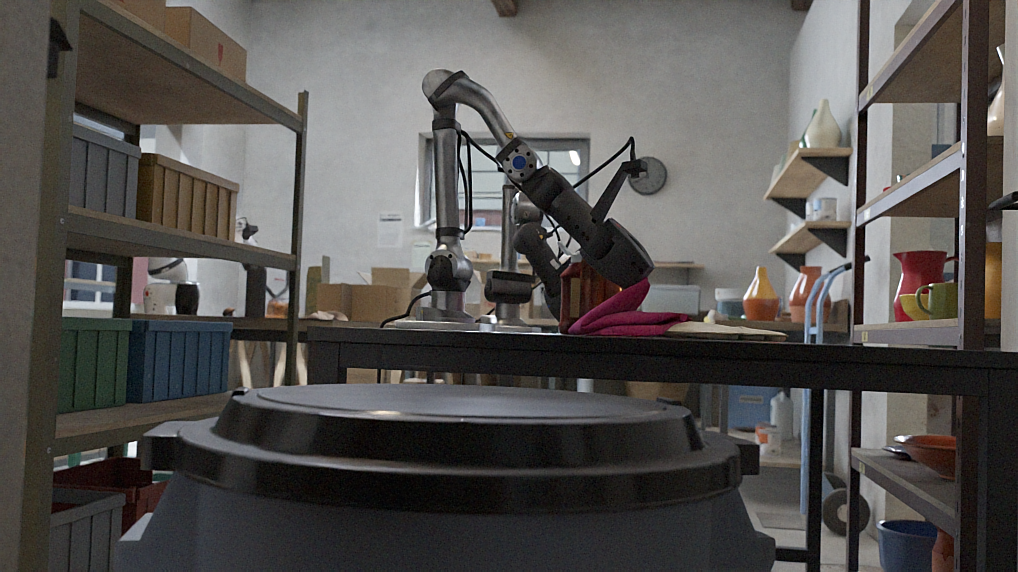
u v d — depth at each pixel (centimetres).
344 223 754.5
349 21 762.1
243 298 766.3
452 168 175.8
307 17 768.5
